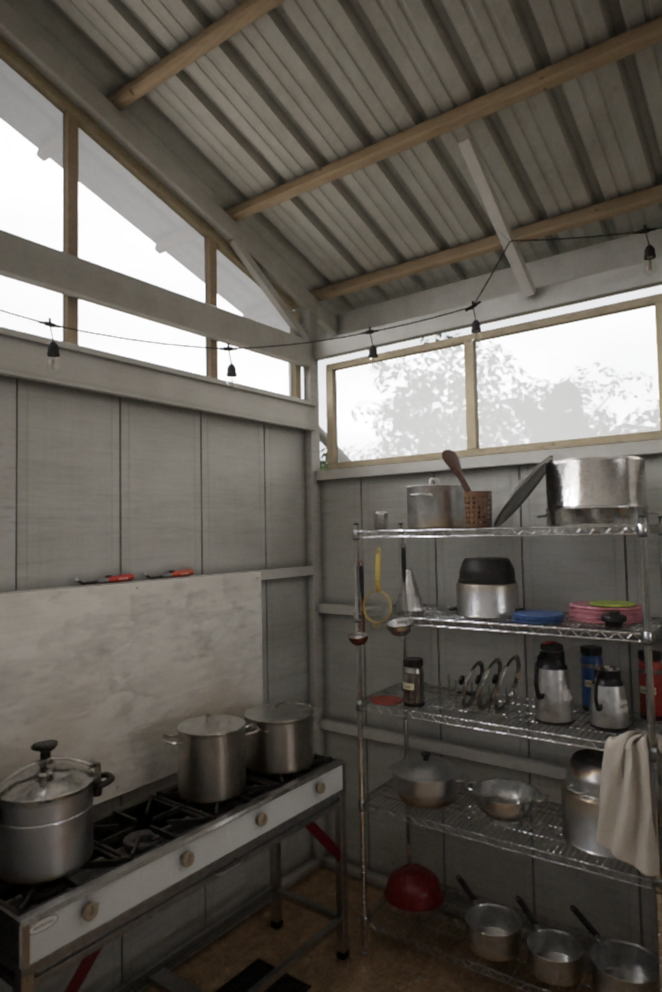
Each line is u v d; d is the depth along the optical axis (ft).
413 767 9.269
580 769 8.019
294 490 11.916
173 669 9.260
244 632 10.431
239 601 10.374
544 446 9.601
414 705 9.032
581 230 10.014
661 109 7.936
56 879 6.597
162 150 9.904
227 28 7.641
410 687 9.058
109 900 6.271
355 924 10.033
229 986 8.671
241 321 10.746
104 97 8.831
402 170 9.494
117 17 7.989
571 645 9.425
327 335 13.195
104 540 8.693
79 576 8.375
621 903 8.924
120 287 8.871
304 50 8.092
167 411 9.645
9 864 6.148
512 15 7.189
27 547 7.843
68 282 8.246
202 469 10.145
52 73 8.253
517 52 7.569
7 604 7.414
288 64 8.213
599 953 8.091
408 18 7.423
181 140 9.708
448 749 10.369
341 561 11.940
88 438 8.571
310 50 8.086
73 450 8.389
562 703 8.090
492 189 8.837
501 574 8.787
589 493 7.772
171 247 11.743
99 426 8.712
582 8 7.000
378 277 11.635
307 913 10.347
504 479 10.107
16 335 7.529
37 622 7.687
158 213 11.367
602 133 8.386
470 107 8.181
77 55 8.603
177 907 9.374
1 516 7.579
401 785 9.190
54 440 8.185
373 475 11.381
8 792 6.269
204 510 10.139
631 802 7.180
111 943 8.499
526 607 9.840
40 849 6.153
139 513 9.162
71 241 8.512
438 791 8.997
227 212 10.806
